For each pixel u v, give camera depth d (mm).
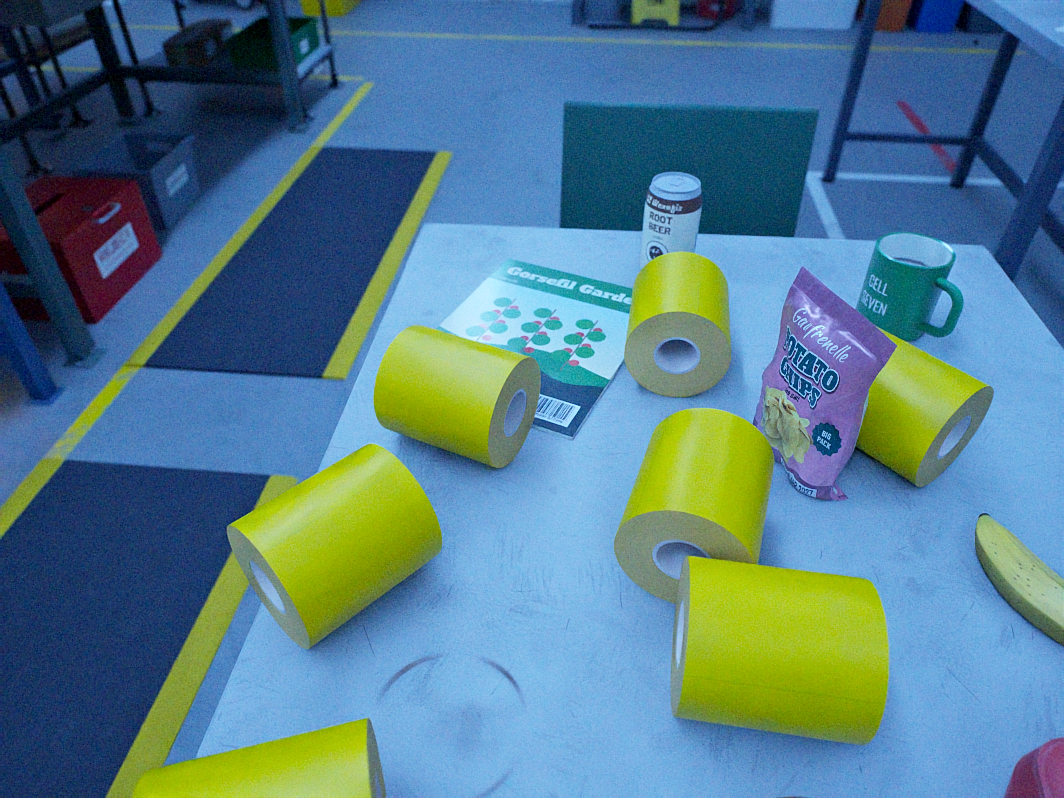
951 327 786
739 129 1201
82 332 1991
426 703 515
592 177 1260
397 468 546
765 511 563
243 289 2302
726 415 589
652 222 883
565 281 928
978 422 666
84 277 2110
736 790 472
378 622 564
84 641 1376
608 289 914
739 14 4900
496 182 2919
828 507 652
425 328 687
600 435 722
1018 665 538
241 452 1770
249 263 2421
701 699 453
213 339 2102
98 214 2151
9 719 1264
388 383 655
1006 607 575
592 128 1219
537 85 3806
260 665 537
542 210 2736
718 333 709
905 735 499
